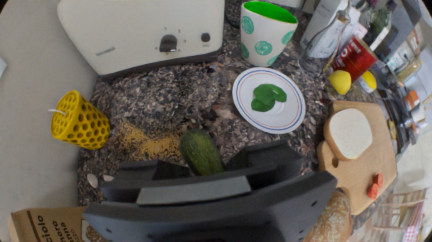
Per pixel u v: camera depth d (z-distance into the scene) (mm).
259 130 184
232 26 265
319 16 173
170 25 142
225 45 251
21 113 50
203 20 145
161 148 172
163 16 127
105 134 163
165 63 204
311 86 219
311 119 193
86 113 122
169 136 178
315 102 206
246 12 145
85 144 137
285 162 55
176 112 191
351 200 127
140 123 184
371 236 591
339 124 157
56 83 114
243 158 75
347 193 136
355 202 123
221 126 185
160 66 215
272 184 51
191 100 199
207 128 183
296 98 191
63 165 124
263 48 182
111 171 156
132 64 187
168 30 148
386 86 255
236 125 186
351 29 158
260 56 201
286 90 200
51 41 80
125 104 196
